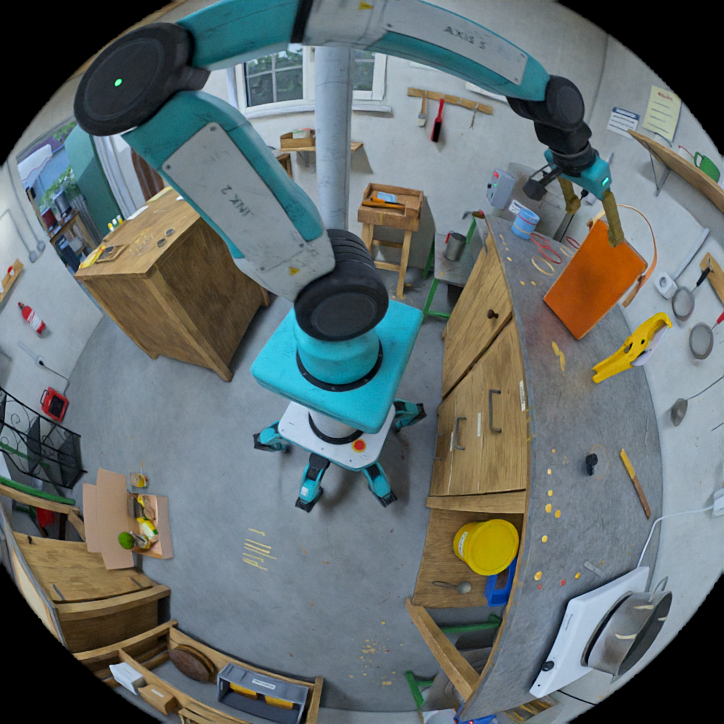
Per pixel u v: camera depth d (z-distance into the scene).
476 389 0.799
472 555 0.707
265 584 0.819
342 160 0.291
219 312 1.096
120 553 0.589
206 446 1.133
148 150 0.088
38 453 0.485
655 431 0.395
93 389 1.189
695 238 0.196
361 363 0.397
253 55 0.069
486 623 0.654
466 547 0.728
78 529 0.593
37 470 0.607
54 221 1.056
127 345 1.400
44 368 0.882
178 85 0.056
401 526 1.016
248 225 0.182
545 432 0.403
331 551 0.941
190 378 1.317
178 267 0.743
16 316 0.498
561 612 0.208
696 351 0.251
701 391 0.223
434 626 0.534
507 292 0.633
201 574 0.784
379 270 1.840
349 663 0.605
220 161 0.125
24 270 0.479
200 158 0.116
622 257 0.317
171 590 0.683
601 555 0.258
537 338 0.517
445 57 0.081
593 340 0.537
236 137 0.115
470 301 1.024
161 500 0.901
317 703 0.314
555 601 0.227
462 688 0.186
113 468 0.961
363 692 0.476
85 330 1.339
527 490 0.373
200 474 1.055
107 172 0.987
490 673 0.156
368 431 0.456
